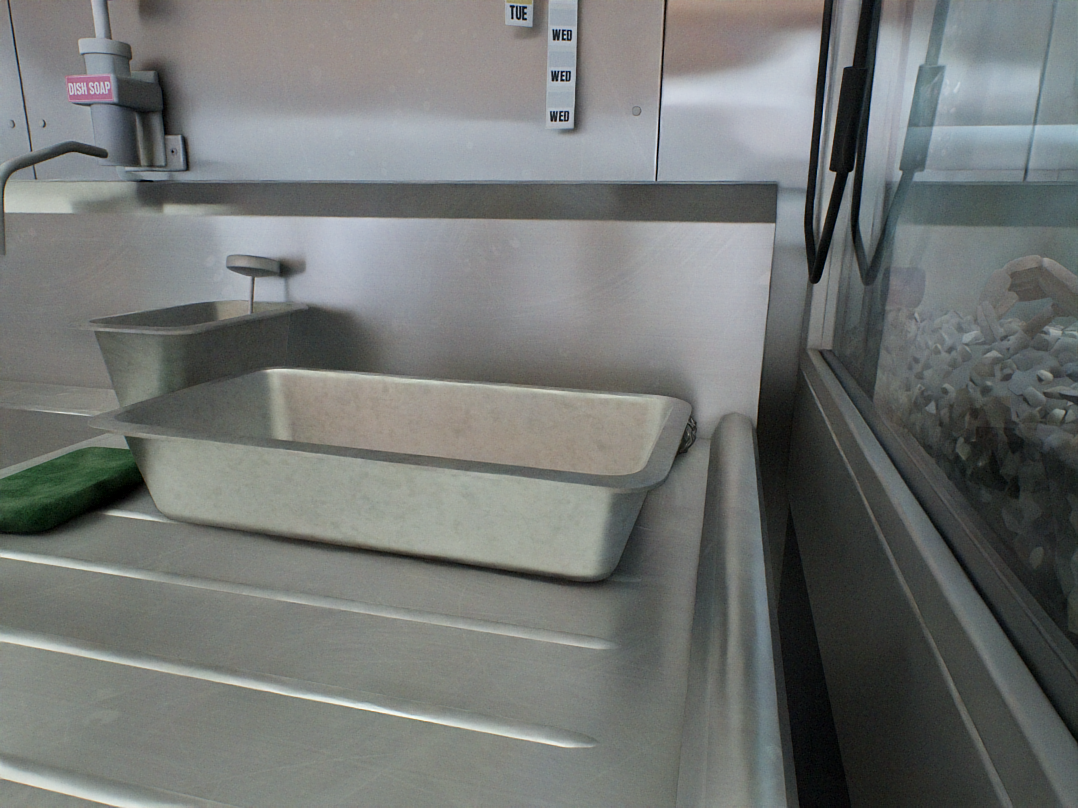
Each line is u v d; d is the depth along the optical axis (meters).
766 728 0.231
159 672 0.292
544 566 0.366
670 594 0.358
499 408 0.501
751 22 0.582
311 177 0.706
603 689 0.285
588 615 0.338
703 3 0.587
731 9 0.583
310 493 0.389
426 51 0.650
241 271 0.640
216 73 0.704
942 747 0.195
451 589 0.360
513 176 0.658
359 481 0.376
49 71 0.749
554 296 0.614
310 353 0.685
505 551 0.368
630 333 0.606
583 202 0.604
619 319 0.606
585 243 0.597
